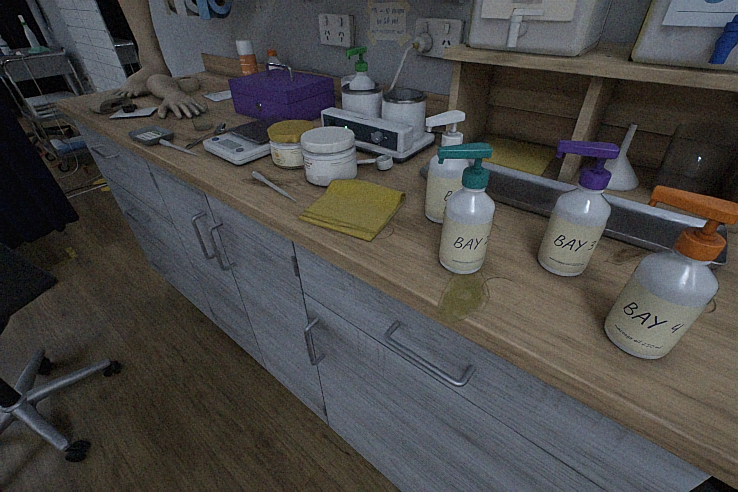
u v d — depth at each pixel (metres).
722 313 0.407
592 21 0.513
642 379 0.344
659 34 0.461
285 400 1.272
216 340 1.491
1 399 1.105
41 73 2.539
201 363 1.403
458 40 0.807
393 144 0.727
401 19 0.900
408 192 0.651
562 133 0.776
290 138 0.698
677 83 0.462
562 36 0.527
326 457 1.117
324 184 0.663
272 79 0.996
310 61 1.170
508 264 0.484
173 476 1.085
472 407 0.534
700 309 0.312
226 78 1.446
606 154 0.376
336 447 1.140
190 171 0.745
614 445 0.391
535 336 0.387
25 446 1.166
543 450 0.477
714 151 0.632
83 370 1.271
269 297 0.868
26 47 2.713
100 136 1.151
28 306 1.676
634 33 0.636
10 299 0.937
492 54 0.588
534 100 0.762
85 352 1.458
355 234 0.543
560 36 0.529
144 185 1.098
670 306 0.315
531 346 0.377
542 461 0.488
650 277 0.322
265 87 0.925
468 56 0.615
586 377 0.347
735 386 0.336
